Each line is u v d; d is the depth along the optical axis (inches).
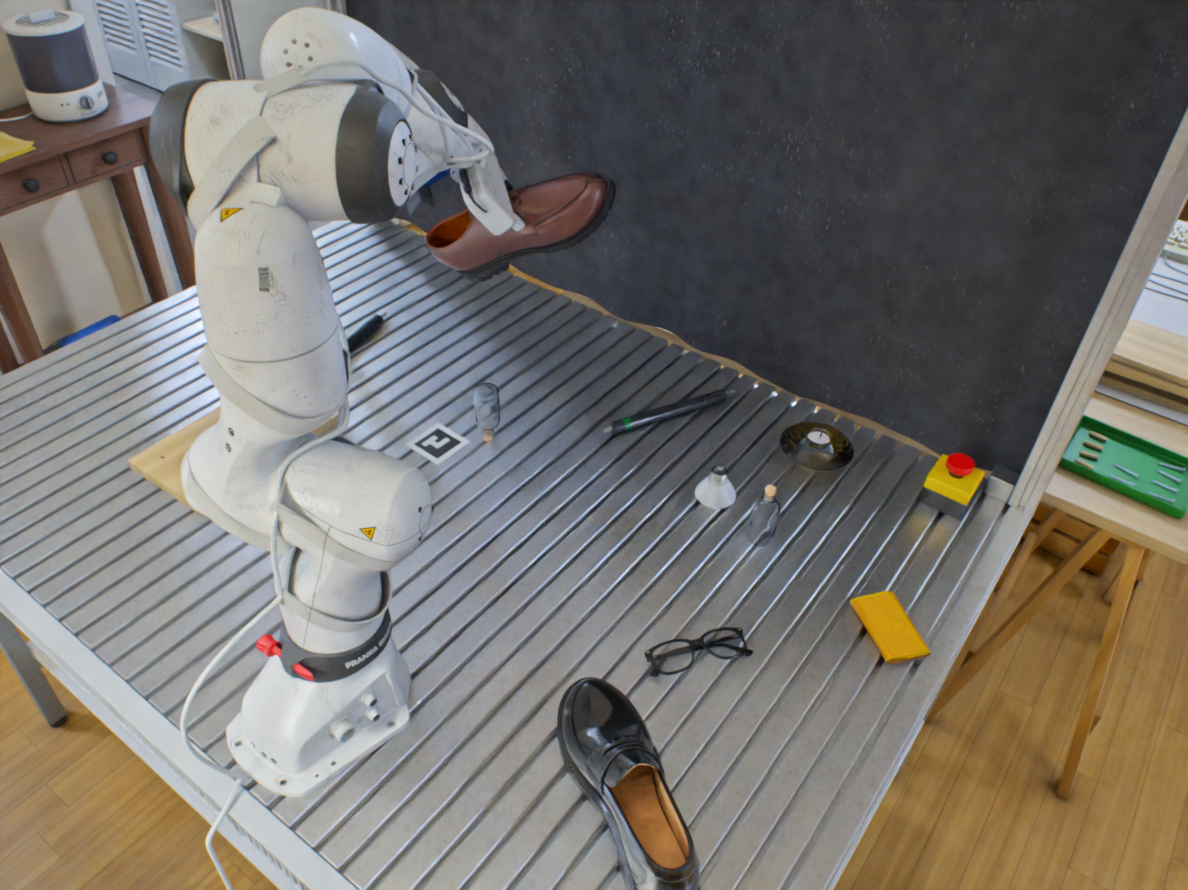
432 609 48.78
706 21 54.45
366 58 31.95
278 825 39.69
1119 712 82.45
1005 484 56.07
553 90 63.99
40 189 87.41
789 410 62.93
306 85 29.90
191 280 105.00
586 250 70.33
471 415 61.16
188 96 29.11
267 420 31.28
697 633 48.25
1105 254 48.14
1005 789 76.35
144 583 49.33
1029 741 79.88
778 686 45.95
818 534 54.06
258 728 40.54
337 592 37.02
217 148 28.88
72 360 64.08
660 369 65.95
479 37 65.60
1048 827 73.94
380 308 70.80
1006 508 57.03
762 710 44.86
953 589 51.22
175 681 44.80
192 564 50.48
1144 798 76.14
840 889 69.61
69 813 71.69
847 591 50.82
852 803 41.35
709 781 41.92
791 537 53.83
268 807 40.41
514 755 42.54
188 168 29.22
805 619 49.23
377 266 75.23
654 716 44.93
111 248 107.61
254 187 29.10
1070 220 48.08
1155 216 43.87
